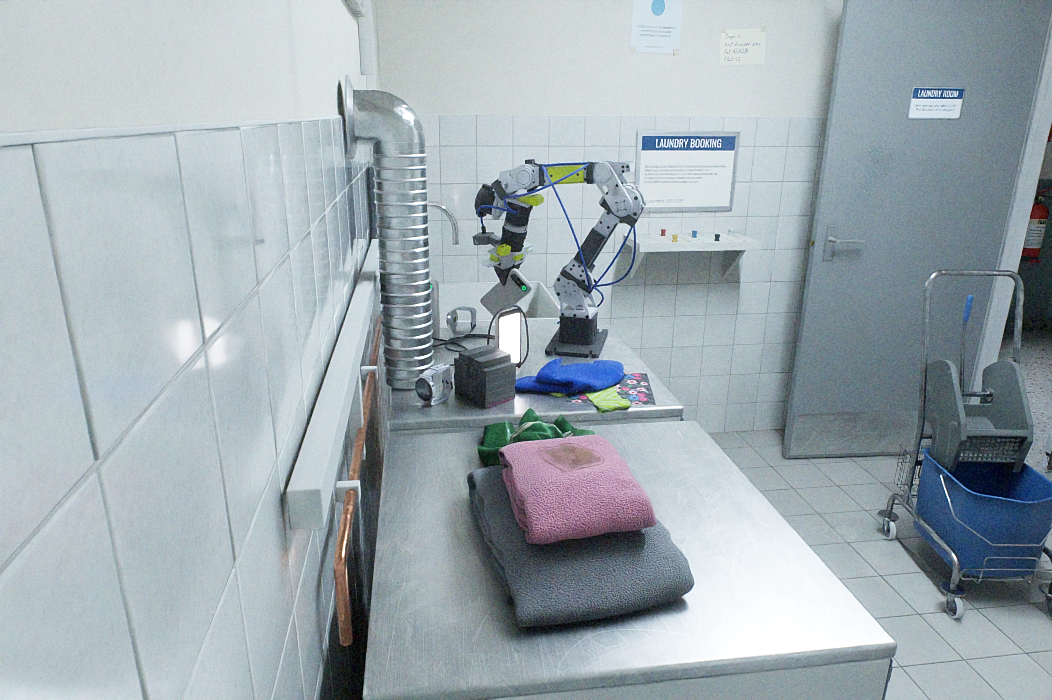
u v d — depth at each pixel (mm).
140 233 333
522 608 779
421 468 1143
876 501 2942
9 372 224
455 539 953
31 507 233
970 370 3220
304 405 769
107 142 301
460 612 814
